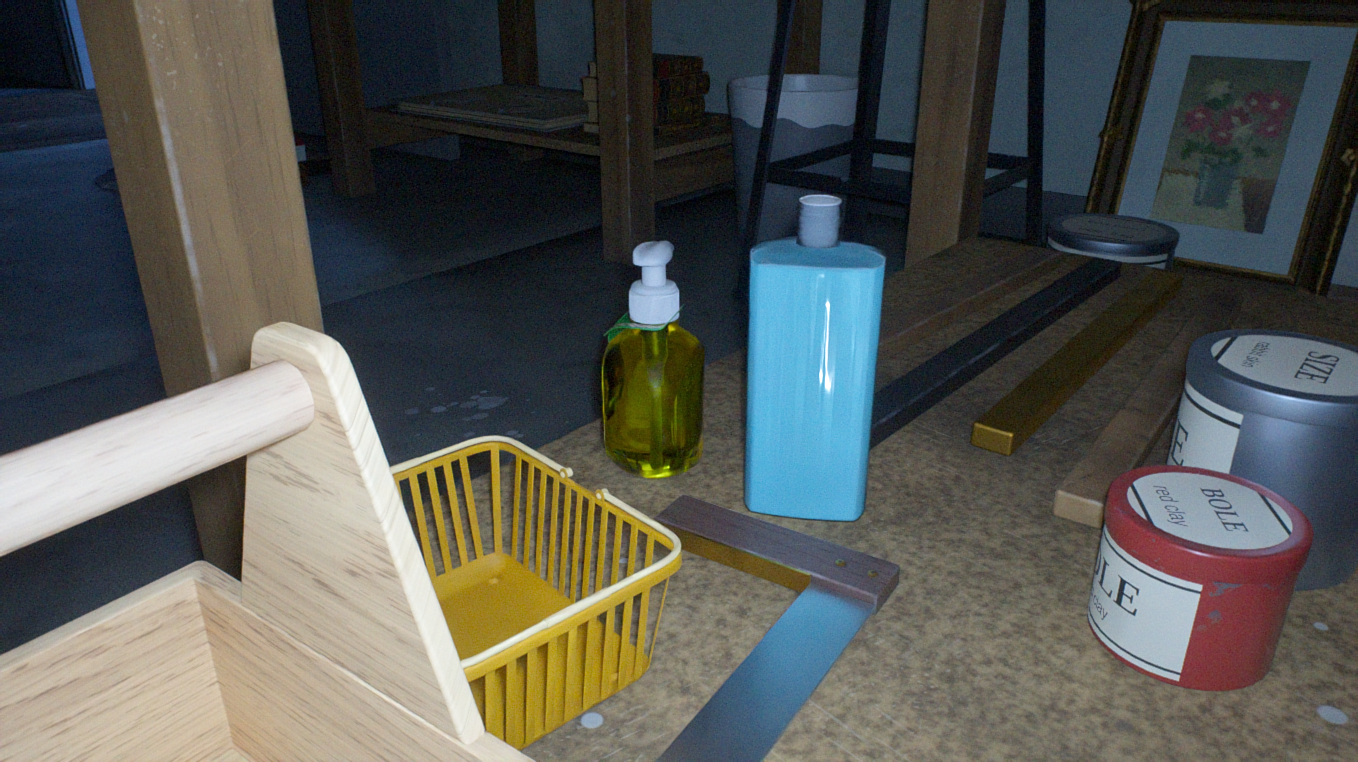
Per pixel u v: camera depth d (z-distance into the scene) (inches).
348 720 14.69
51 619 33.92
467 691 12.98
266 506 14.00
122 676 15.85
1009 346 35.34
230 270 20.75
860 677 19.93
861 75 67.74
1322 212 59.39
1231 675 19.29
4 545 9.79
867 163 71.16
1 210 87.22
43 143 117.41
